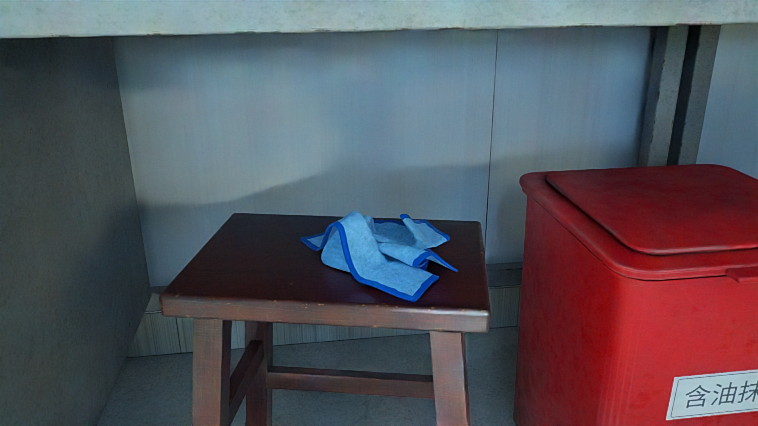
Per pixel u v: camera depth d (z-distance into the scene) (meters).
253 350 0.865
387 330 1.369
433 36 1.156
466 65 1.184
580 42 1.198
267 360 0.909
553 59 1.202
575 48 1.200
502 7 0.450
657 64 1.179
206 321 0.668
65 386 0.741
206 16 0.425
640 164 1.256
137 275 1.087
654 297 0.661
